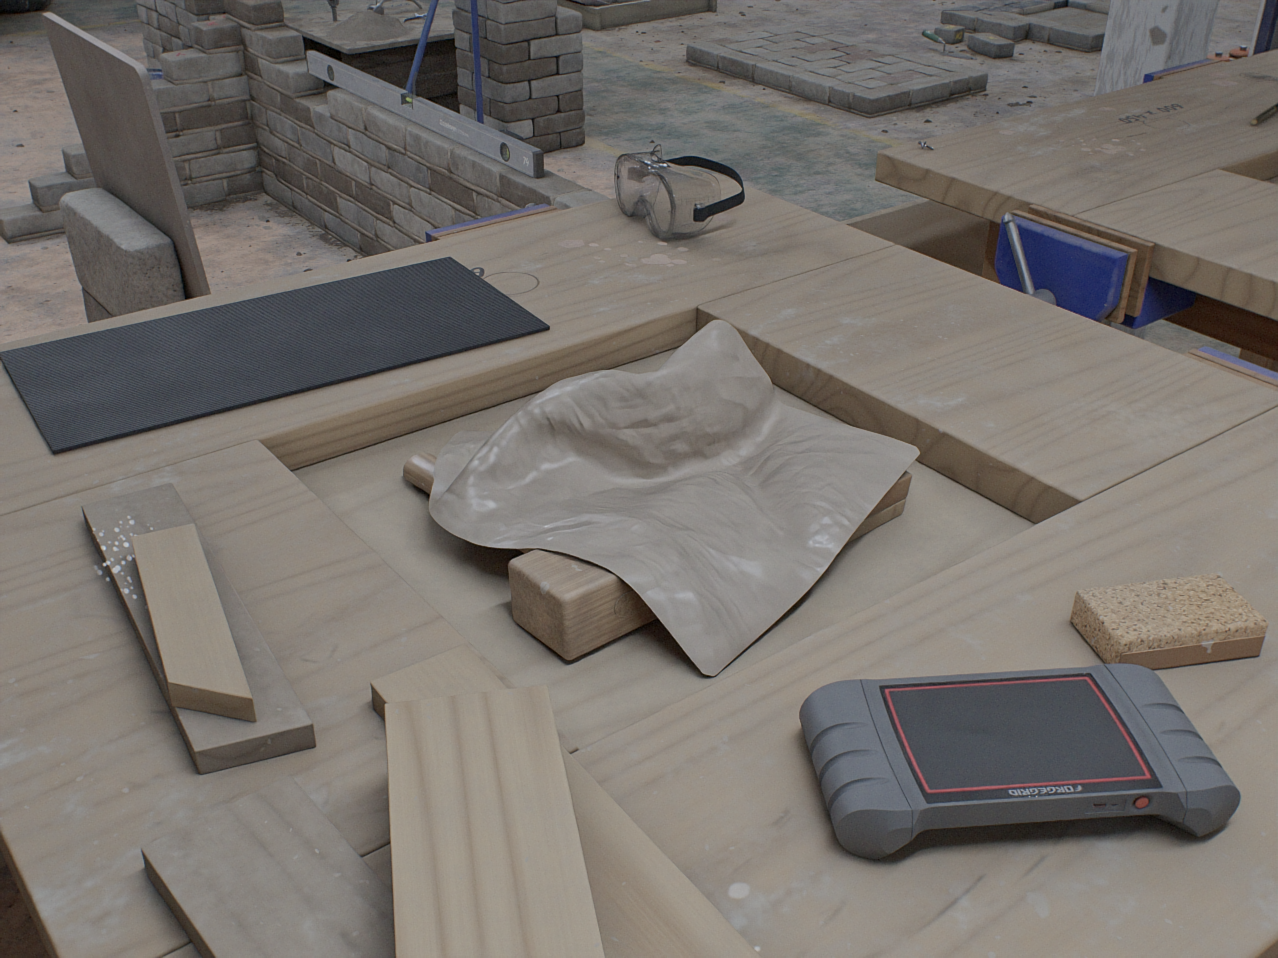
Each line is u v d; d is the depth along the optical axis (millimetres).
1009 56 5918
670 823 786
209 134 4158
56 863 760
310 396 1258
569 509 1071
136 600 943
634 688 961
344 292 1460
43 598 979
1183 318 1770
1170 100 2150
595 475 1130
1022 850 768
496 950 624
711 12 6746
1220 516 1077
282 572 1008
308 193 4043
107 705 877
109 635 941
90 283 3019
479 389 1315
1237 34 6284
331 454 1242
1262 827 785
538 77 4575
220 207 4222
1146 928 721
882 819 742
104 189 3082
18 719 865
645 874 723
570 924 637
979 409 1236
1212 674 905
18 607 970
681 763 829
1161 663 905
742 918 725
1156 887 745
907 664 914
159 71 4670
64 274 3739
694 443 1136
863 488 1100
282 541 1044
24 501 1095
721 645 977
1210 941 714
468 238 1618
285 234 4017
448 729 756
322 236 4004
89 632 944
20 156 4664
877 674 904
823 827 783
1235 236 1622
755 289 1482
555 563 995
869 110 5084
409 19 5021
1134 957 705
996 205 1783
